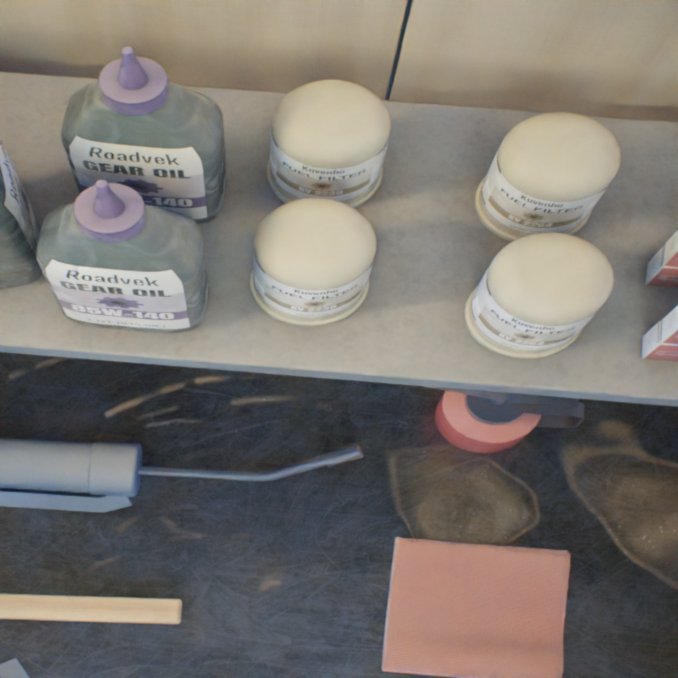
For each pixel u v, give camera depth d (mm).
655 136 1101
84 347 1051
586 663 1353
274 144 1005
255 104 1111
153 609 1326
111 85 887
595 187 973
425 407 1430
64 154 1099
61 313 1059
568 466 1411
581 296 939
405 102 1111
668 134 1101
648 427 1423
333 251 948
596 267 944
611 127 1103
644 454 1414
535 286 940
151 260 900
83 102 927
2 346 1055
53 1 1057
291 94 990
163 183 990
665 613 1367
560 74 1106
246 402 1433
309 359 1047
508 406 1334
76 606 1329
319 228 953
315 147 975
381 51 1092
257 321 1057
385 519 1396
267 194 1088
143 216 863
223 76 1161
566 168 965
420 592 1369
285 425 1425
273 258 952
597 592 1373
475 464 1412
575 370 1044
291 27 1065
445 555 1379
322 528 1394
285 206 964
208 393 1436
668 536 1389
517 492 1403
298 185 1038
